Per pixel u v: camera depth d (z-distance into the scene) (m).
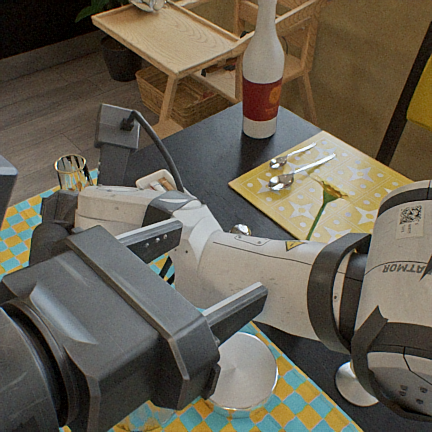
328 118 2.059
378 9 1.674
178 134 1.097
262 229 0.885
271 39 0.941
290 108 2.213
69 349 0.223
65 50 2.858
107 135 0.511
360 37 1.771
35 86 2.705
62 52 2.853
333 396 0.668
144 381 0.243
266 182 0.968
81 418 0.234
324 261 0.342
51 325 0.225
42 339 0.223
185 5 1.646
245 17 1.802
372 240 0.342
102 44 2.671
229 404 0.633
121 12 1.564
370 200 0.925
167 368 0.245
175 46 1.407
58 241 0.287
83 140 2.360
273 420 0.646
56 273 0.260
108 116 0.515
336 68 1.911
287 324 0.358
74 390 0.225
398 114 1.322
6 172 0.149
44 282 0.254
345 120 1.992
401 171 1.893
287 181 0.961
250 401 0.635
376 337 0.285
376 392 0.292
